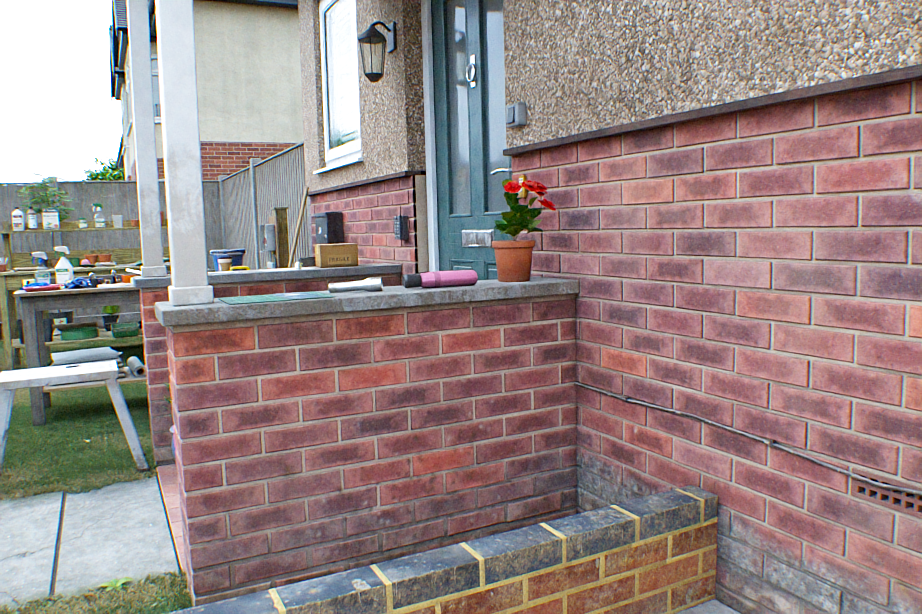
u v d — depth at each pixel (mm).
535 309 2381
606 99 2195
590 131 2252
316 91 4969
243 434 1982
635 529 1801
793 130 1640
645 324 2146
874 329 1493
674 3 1907
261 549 2030
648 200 2090
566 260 2485
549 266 2581
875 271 1483
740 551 1869
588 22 2242
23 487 3090
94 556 2424
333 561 2134
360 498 2156
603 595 1772
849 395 1556
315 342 2051
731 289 1843
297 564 2084
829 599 1630
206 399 1928
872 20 1419
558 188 2504
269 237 5344
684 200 1965
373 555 2195
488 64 3152
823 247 1587
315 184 5138
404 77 3570
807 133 1599
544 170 2565
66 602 2091
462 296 2229
